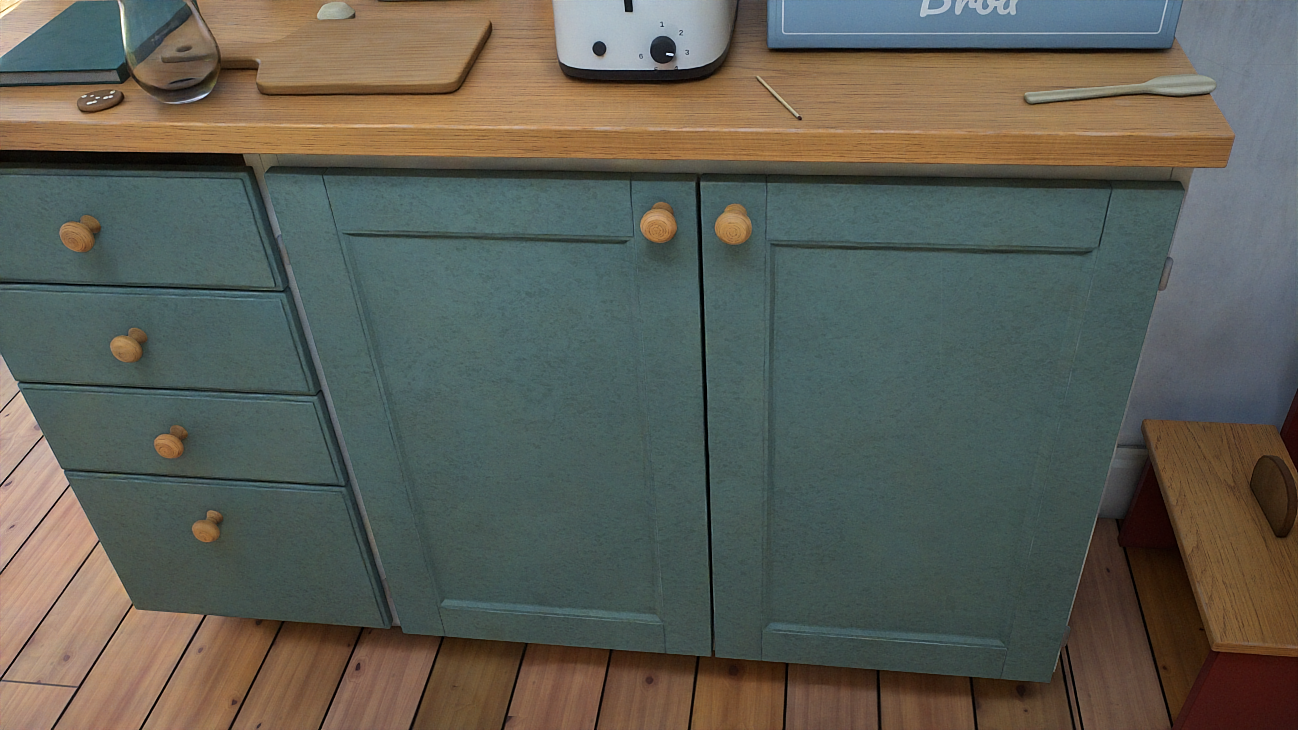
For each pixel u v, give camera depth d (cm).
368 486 133.9
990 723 147.4
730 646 143.8
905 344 111.2
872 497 124.9
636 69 102.7
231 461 134.4
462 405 124.5
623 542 135.1
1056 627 133.2
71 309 122.4
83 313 122.6
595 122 98.2
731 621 140.6
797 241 104.8
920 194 99.9
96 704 157.5
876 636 138.9
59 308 122.6
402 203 108.0
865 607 136.6
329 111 103.0
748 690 153.5
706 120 97.3
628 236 106.9
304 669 160.4
